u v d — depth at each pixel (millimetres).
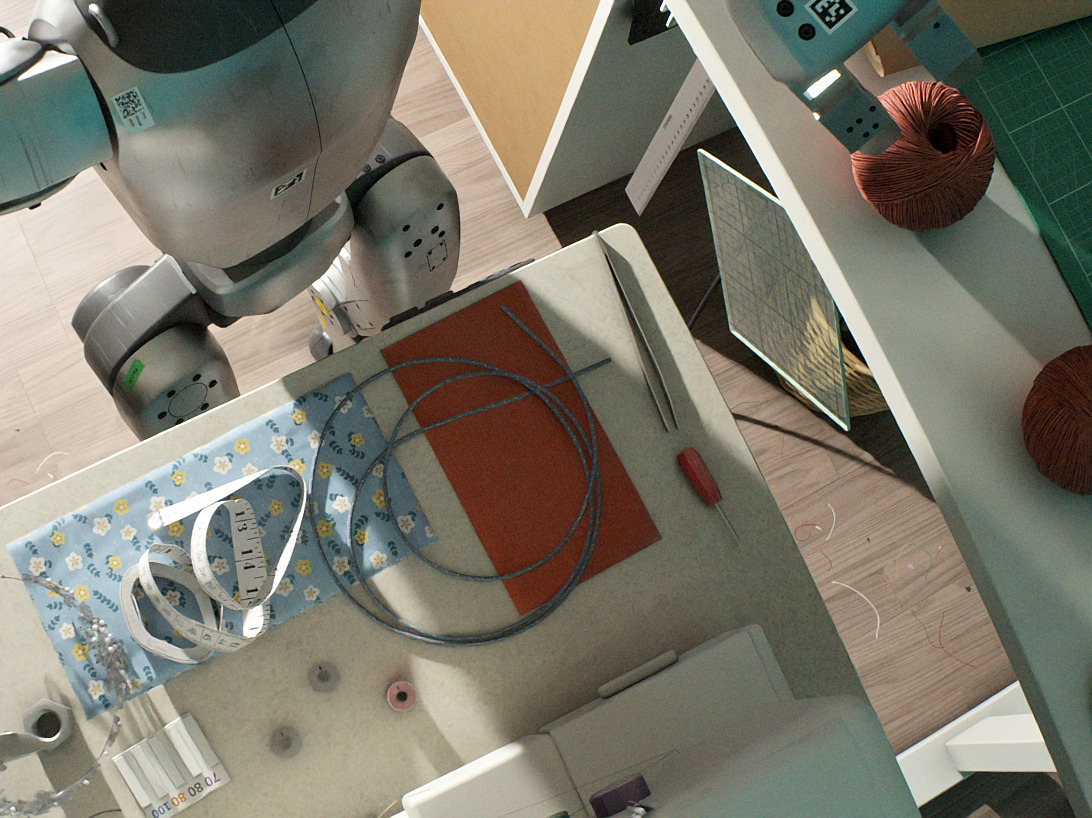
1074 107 826
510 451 978
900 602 1773
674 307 1000
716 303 1861
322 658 952
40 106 723
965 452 782
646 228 1884
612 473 974
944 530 1792
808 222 817
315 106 785
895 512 1798
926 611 1769
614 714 848
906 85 771
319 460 979
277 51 740
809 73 634
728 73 834
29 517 974
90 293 1148
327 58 761
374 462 975
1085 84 829
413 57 1940
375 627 956
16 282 1879
